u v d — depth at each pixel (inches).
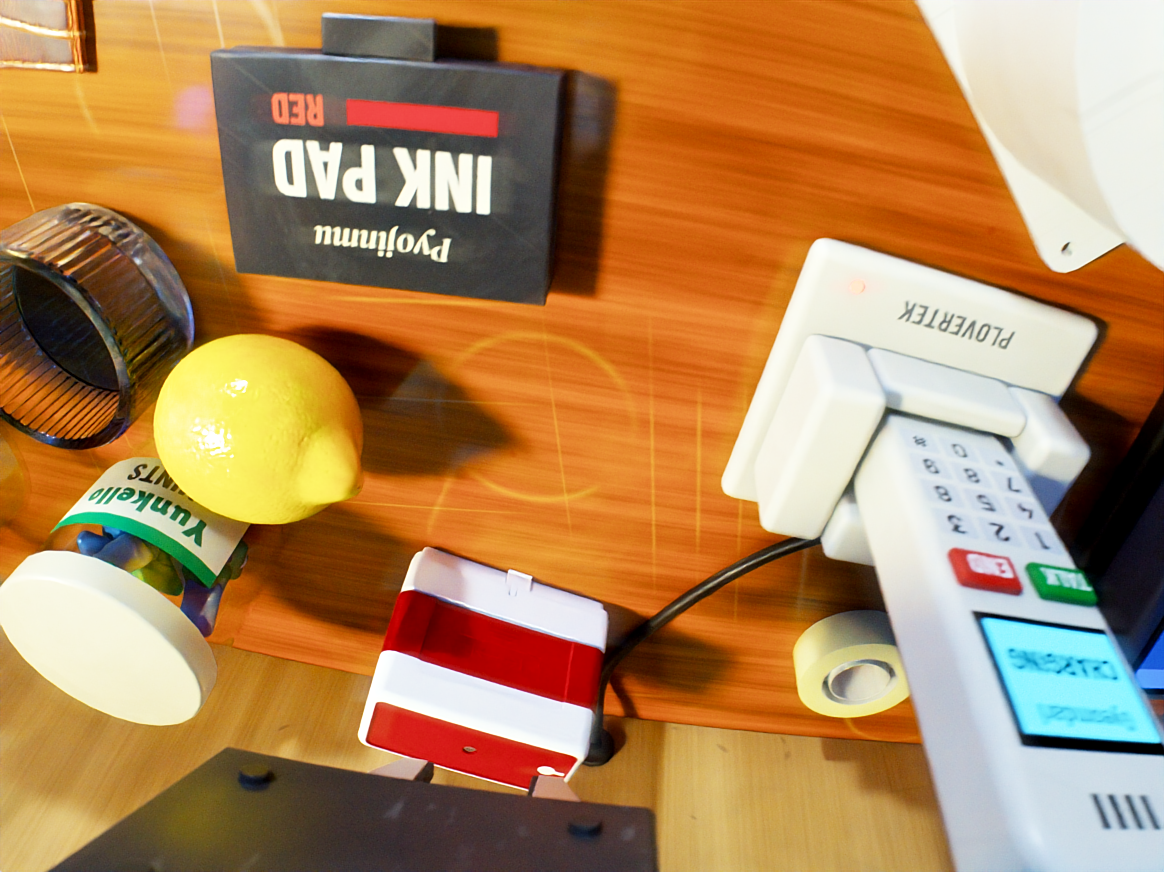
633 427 10.36
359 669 13.68
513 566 11.92
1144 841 4.28
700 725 14.30
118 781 10.70
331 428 8.45
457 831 4.65
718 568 11.83
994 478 7.78
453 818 4.83
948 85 7.75
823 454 8.20
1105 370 9.68
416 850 4.31
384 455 10.75
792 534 8.88
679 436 10.43
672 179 8.46
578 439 10.50
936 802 13.50
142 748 11.31
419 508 11.30
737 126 8.11
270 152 7.62
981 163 8.22
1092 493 10.88
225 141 7.55
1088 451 8.20
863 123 8.03
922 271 8.52
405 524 11.49
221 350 8.31
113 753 11.07
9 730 10.79
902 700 12.57
